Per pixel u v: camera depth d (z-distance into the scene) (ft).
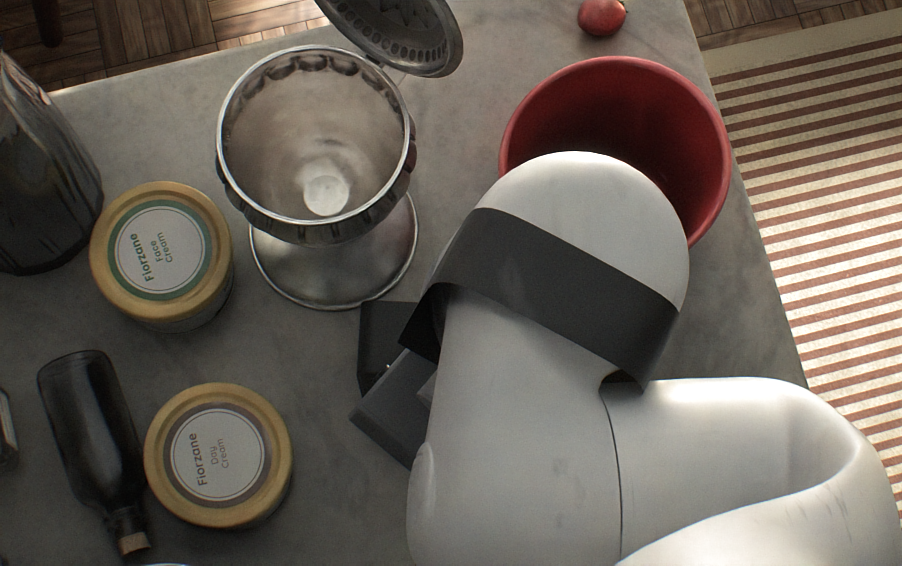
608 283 1.895
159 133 3.098
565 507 1.830
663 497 1.849
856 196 6.099
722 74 6.238
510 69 3.160
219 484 2.728
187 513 2.706
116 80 3.131
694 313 3.018
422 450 1.918
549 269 1.887
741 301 3.027
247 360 2.966
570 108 2.921
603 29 3.121
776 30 6.323
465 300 1.931
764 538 1.490
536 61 3.166
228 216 3.051
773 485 1.871
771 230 6.048
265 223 2.594
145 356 2.962
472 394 1.871
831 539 1.561
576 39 3.183
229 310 2.994
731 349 2.998
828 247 6.033
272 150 2.833
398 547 2.867
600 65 2.833
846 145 6.162
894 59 6.280
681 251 1.938
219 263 2.846
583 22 3.110
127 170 3.073
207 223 2.874
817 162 6.137
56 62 6.198
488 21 3.190
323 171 2.879
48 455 2.897
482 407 1.859
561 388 1.889
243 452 2.747
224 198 3.062
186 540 2.858
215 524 2.702
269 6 6.295
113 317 2.983
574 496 1.833
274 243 2.994
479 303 1.908
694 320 3.014
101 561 2.839
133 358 2.960
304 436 2.925
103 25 6.251
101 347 2.964
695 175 2.916
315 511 2.882
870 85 6.242
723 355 2.994
